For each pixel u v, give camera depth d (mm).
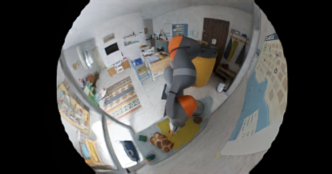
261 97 96
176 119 317
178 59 344
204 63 1495
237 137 107
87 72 1868
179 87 321
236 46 1339
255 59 279
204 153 188
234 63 1721
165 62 2006
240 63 1442
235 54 1548
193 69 337
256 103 116
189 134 529
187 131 552
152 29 4963
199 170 90
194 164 145
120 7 811
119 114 1438
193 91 1985
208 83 2204
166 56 2041
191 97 347
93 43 2311
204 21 1760
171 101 312
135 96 1890
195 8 1599
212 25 1645
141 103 1730
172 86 345
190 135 521
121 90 2065
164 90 1082
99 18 629
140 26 2391
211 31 1830
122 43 2389
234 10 627
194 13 1808
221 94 1839
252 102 149
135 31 2419
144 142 469
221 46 1854
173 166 217
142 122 1361
